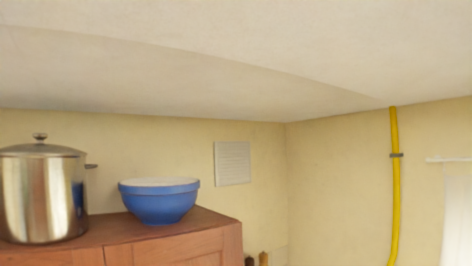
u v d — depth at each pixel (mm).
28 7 181
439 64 375
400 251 793
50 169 469
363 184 960
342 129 1059
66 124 732
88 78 424
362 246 931
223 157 1069
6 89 429
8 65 306
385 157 888
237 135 1150
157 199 622
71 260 436
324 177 1126
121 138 843
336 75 470
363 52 346
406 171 814
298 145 1267
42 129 682
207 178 1035
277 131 1308
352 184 1003
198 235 628
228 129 1124
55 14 204
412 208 780
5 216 403
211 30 280
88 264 456
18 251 380
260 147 1226
